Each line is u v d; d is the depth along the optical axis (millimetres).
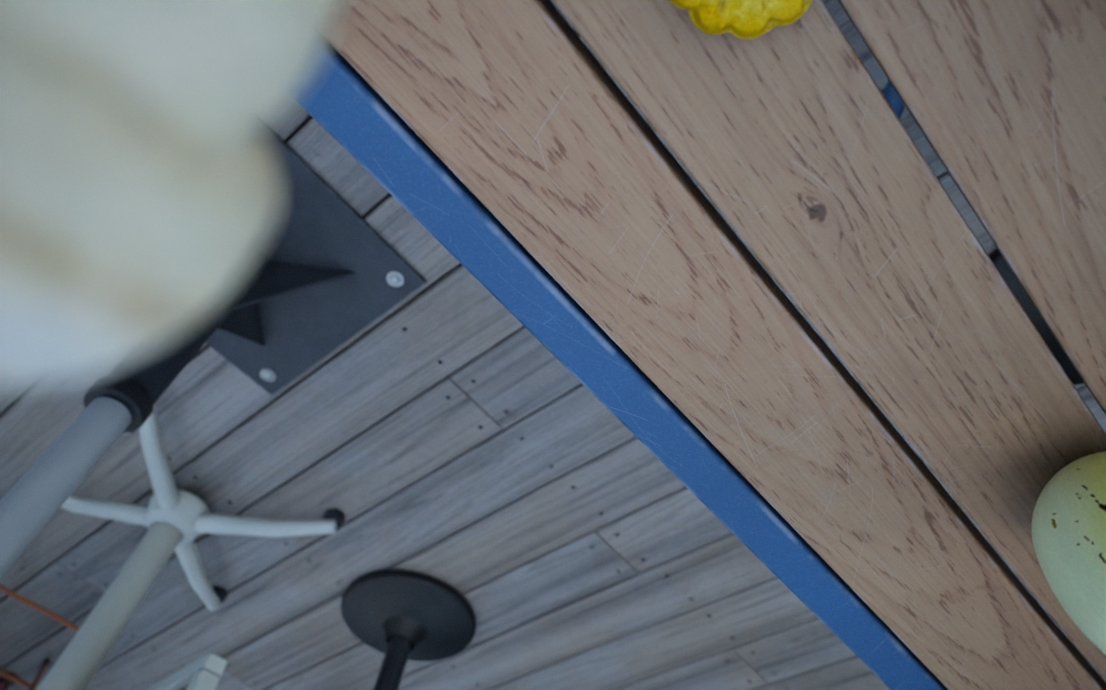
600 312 338
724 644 1670
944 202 293
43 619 1925
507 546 1574
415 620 1674
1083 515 313
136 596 1399
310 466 1519
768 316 329
